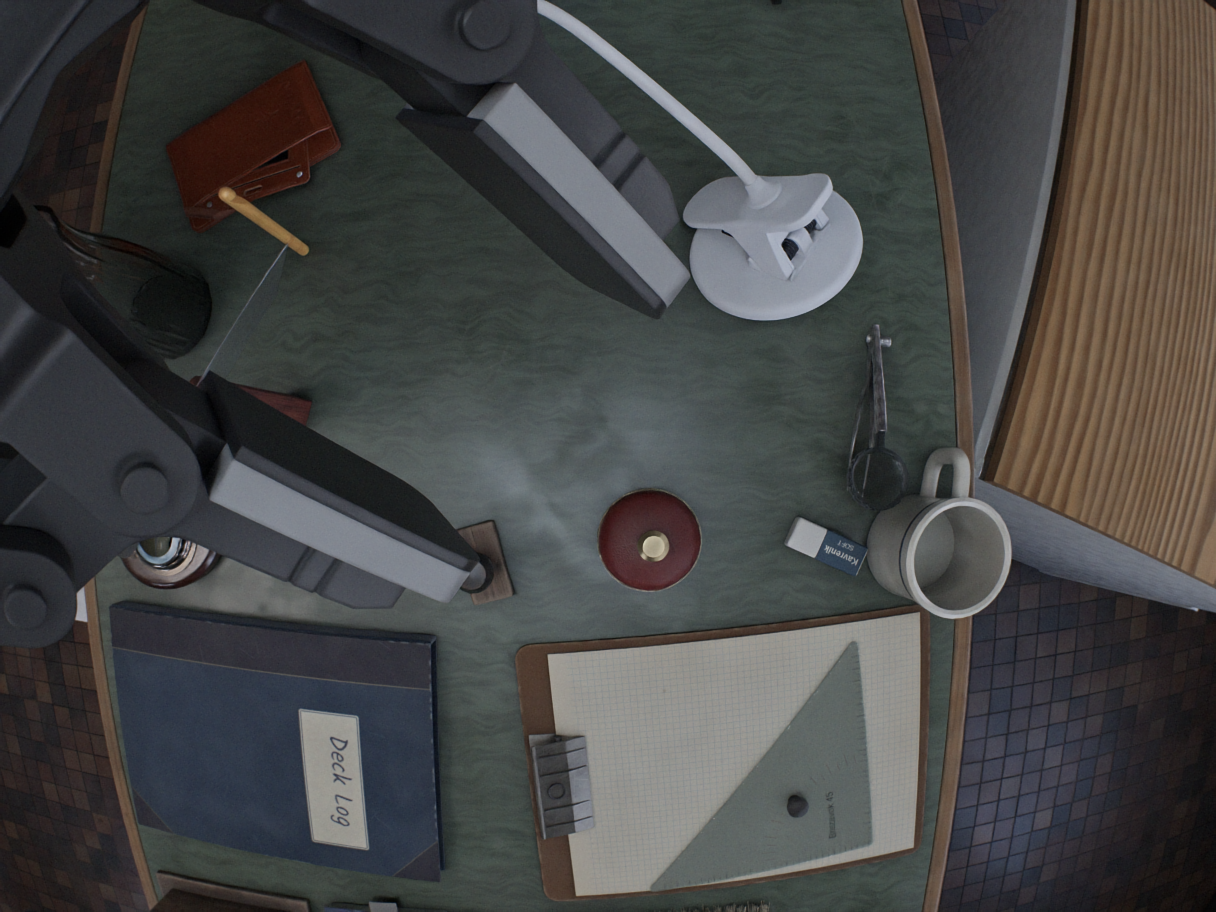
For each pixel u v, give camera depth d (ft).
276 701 1.739
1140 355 2.137
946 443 1.861
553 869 1.808
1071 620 4.709
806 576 1.847
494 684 1.826
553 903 1.816
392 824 1.739
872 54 1.880
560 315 1.847
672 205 0.307
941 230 1.877
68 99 4.628
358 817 1.737
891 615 1.839
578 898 1.808
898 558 1.619
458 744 1.821
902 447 1.858
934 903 1.838
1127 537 2.123
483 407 1.839
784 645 1.827
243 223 1.834
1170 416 2.135
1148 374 2.136
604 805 1.810
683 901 1.823
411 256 1.842
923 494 1.786
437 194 1.846
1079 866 4.678
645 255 0.293
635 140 1.859
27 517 0.198
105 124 4.632
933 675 1.849
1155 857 4.694
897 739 1.828
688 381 1.850
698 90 1.866
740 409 1.851
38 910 4.472
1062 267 2.136
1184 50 2.175
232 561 1.817
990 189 2.681
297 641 1.744
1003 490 2.199
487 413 1.839
